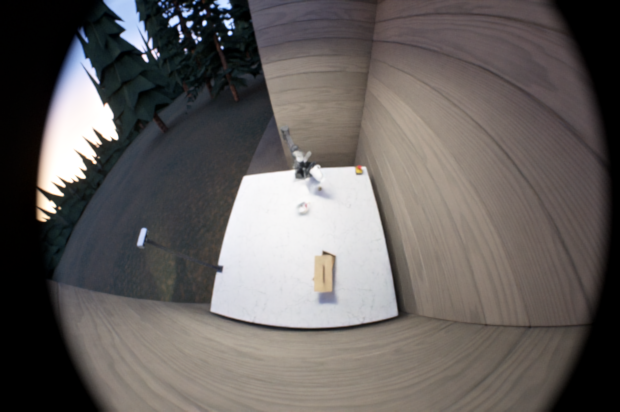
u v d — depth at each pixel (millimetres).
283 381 248
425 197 678
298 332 695
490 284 260
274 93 1426
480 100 264
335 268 904
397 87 801
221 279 841
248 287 828
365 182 1294
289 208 1167
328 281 776
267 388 210
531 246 140
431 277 601
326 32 946
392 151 1040
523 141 152
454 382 127
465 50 249
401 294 912
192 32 3252
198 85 5012
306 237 1028
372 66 1138
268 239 1023
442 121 478
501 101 190
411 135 752
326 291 745
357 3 717
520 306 138
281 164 2706
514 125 169
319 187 1229
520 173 175
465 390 96
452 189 474
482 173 314
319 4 732
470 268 360
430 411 97
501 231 243
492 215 280
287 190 1271
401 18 514
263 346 454
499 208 253
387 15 633
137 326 182
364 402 169
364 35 955
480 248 324
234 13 2947
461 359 176
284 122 1772
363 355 383
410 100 691
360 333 619
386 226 1248
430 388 146
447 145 475
